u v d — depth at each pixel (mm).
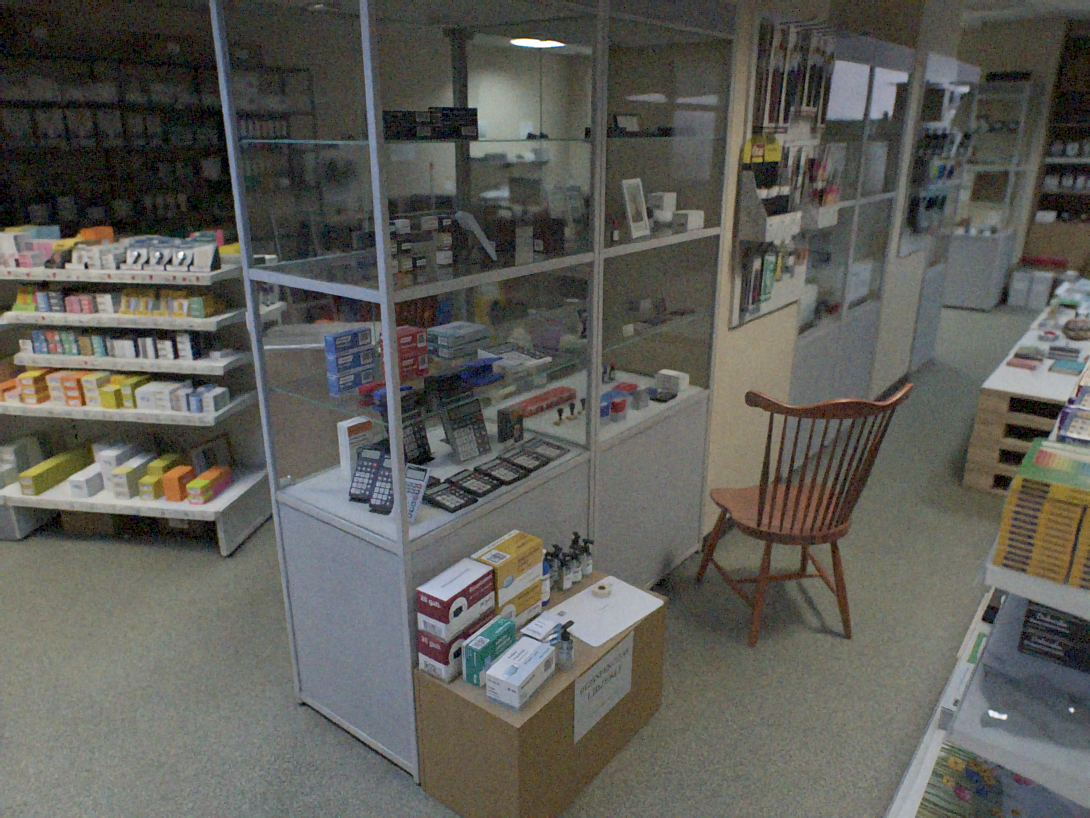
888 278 5240
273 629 3128
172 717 2660
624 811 2294
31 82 6485
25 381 3615
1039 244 8989
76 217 6948
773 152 3381
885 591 3387
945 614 3227
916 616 3213
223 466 3786
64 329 3666
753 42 3057
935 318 6616
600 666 2290
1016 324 8031
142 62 7556
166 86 7325
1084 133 8769
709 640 3062
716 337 3368
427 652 2181
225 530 3605
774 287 3700
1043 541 1157
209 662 2934
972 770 1682
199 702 2730
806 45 3343
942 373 6416
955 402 5734
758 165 3292
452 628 2130
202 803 2321
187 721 2642
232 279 3703
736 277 3353
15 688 2798
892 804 1662
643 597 2558
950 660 2947
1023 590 1183
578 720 2251
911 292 5787
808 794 2353
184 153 8048
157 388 3585
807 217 3648
